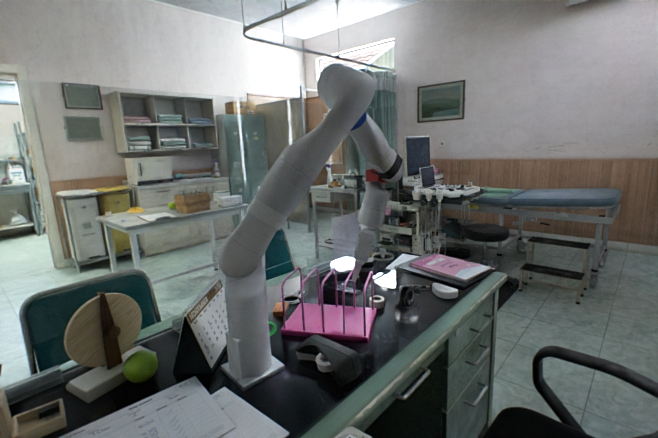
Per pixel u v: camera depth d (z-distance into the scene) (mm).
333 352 809
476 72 4513
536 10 3975
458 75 4668
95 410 738
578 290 2665
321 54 4129
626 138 3653
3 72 3538
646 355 2037
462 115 4704
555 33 3896
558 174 4102
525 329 2365
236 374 812
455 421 1202
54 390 807
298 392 766
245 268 742
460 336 1155
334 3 4296
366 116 838
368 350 910
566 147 4012
